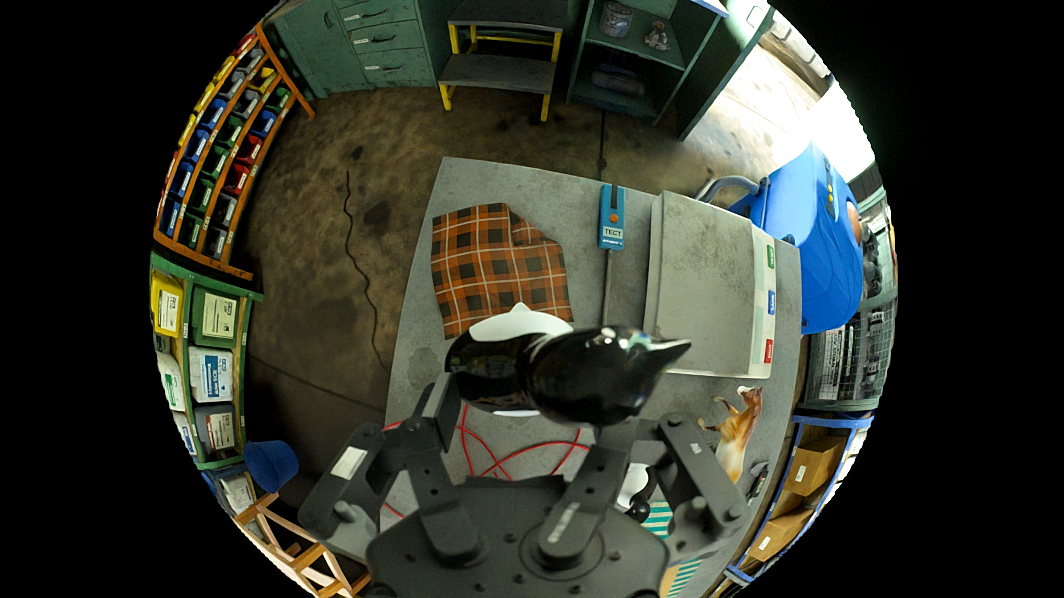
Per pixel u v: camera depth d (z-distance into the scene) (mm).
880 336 776
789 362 478
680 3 961
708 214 451
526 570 53
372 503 87
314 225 1373
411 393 449
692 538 57
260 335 1255
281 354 1247
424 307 473
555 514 64
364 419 1222
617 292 489
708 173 1517
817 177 531
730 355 411
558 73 1597
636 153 1508
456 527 60
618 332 84
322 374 1246
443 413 126
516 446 441
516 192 512
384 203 1404
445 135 1483
